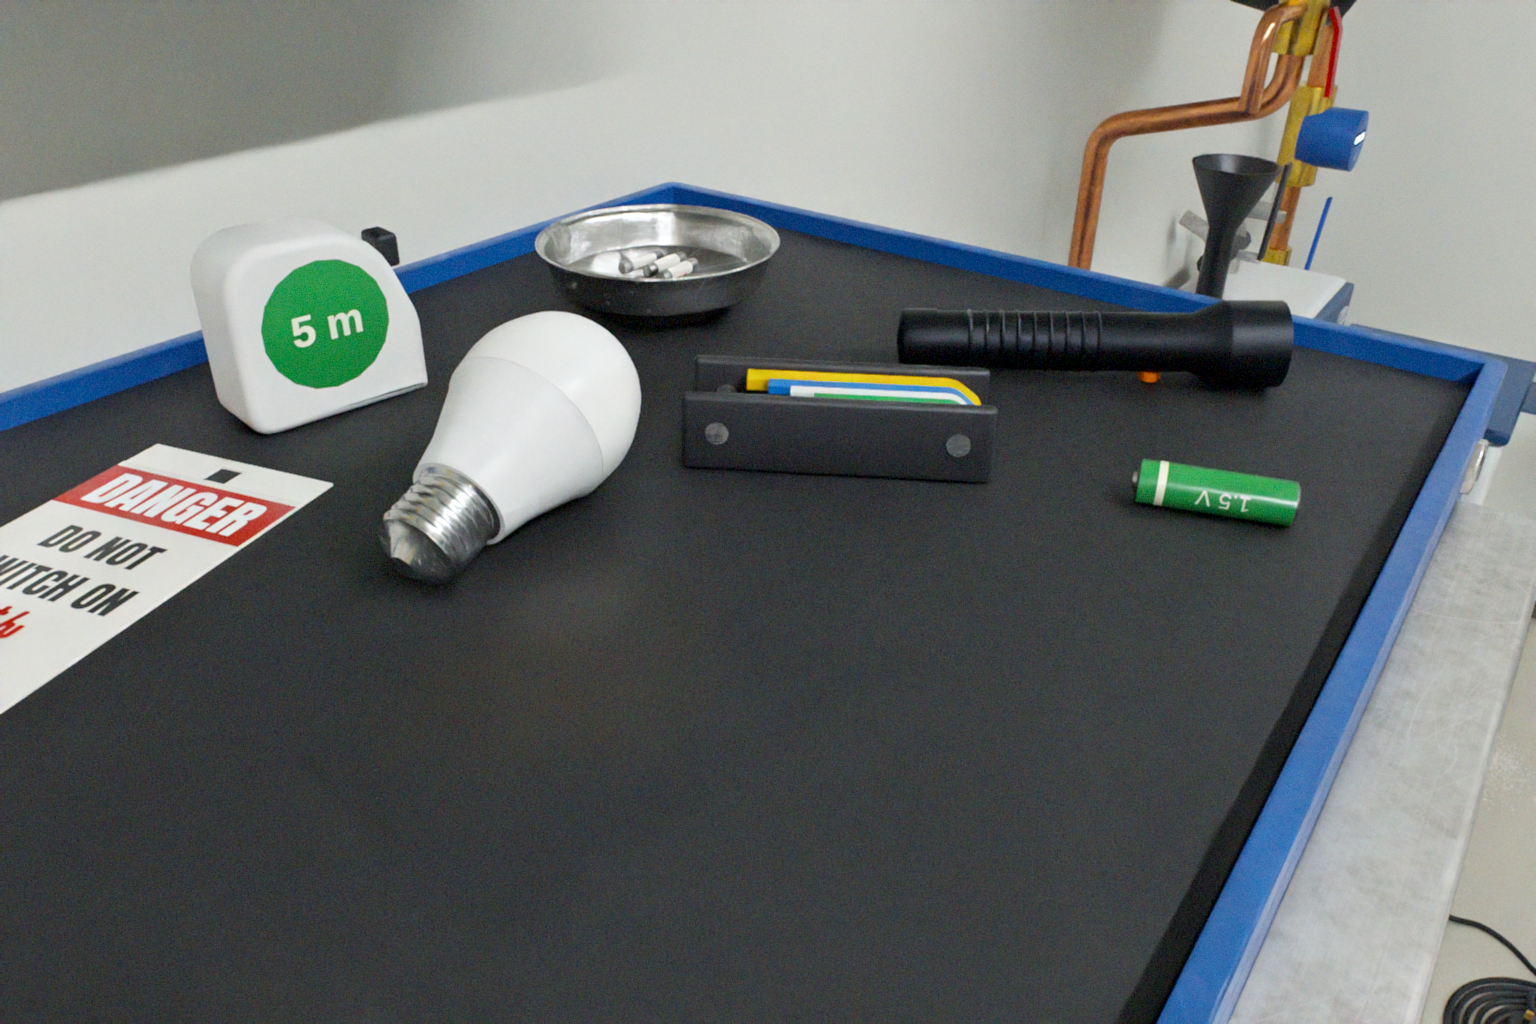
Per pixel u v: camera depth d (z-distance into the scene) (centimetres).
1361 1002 26.1
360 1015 21.9
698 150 71.1
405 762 27.7
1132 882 24.9
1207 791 27.3
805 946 23.3
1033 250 118.6
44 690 29.8
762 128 75.6
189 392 45.3
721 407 39.2
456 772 27.5
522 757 27.9
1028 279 57.7
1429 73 175.3
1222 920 22.8
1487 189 176.9
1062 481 40.2
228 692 29.9
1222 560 35.9
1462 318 185.7
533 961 22.9
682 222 57.8
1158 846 25.8
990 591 34.3
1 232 41.4
